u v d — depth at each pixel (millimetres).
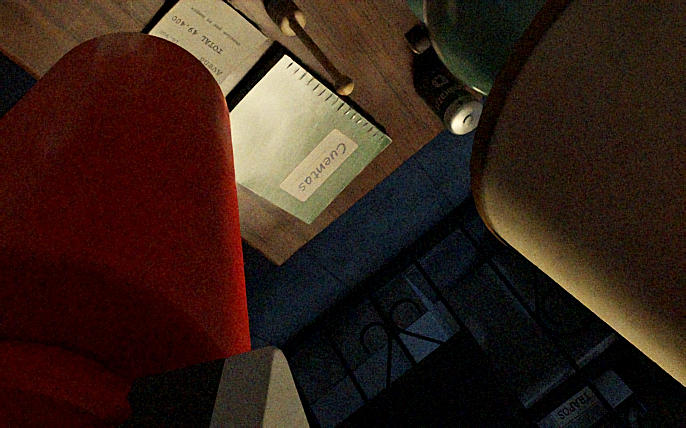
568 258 444
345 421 1742
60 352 88
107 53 198
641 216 391
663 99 383
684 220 374
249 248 1684
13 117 150
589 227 417
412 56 692
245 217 725
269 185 700
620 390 1640
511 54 437
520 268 2047
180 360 93
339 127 693
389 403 1717
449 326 2057
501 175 462
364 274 1908
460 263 2052
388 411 1709
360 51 664
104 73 175
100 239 94
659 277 390
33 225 93
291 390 85
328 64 548
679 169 375
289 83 640
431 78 696
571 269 448
